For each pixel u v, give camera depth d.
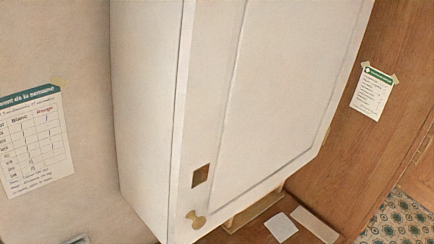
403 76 0.778
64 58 0.459
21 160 0.488
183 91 0.384
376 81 0.846
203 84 0.395
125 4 0.422
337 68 0.695
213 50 0.374
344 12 0.574
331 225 1.146
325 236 1.072
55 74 0.461
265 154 0.656
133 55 0.449
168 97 0.412
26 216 0.552
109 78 0.542
